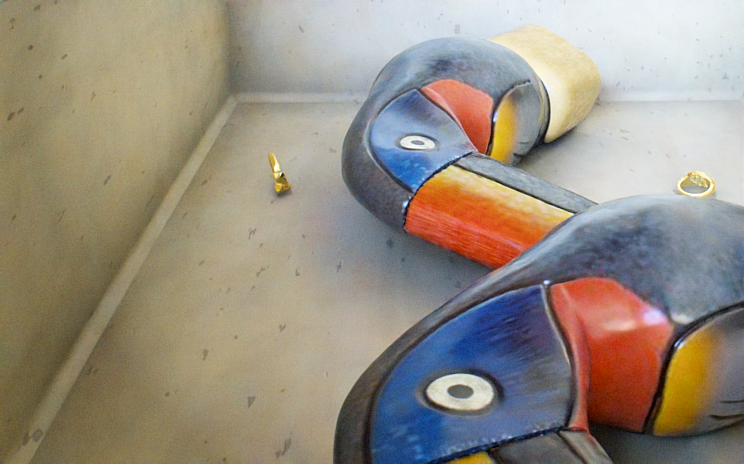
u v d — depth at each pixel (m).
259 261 0.463
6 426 0.303
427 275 0.458
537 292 0.306
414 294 0.440
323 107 0.694
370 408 0.264
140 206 0.473
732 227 0.334
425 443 0.250
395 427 0.255
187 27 0.573
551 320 0.297
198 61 0.601
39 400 0.332
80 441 0.320
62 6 0.369
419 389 0.268
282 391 0.361
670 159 0.616
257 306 0.422
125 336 0.390
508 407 0.268
